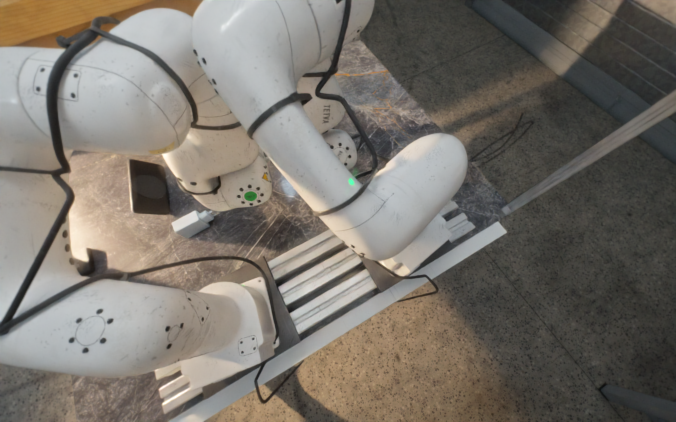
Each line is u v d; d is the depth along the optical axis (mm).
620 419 1002
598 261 1243
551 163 1466
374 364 1091
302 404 1040
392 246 236
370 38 1927
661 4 1226
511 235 1303
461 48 1864
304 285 492
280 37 183
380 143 661
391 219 227
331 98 235
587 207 1355
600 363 1077
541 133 1551
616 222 1320
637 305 1163
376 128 680
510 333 1128
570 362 1080
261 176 420
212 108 278
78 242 570
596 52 1512
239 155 346
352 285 484
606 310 1157
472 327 1140
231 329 352
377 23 1996
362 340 1128
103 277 235
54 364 197
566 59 1652
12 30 514
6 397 1069
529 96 1669
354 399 1044
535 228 1315
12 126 188
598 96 1598
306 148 192
